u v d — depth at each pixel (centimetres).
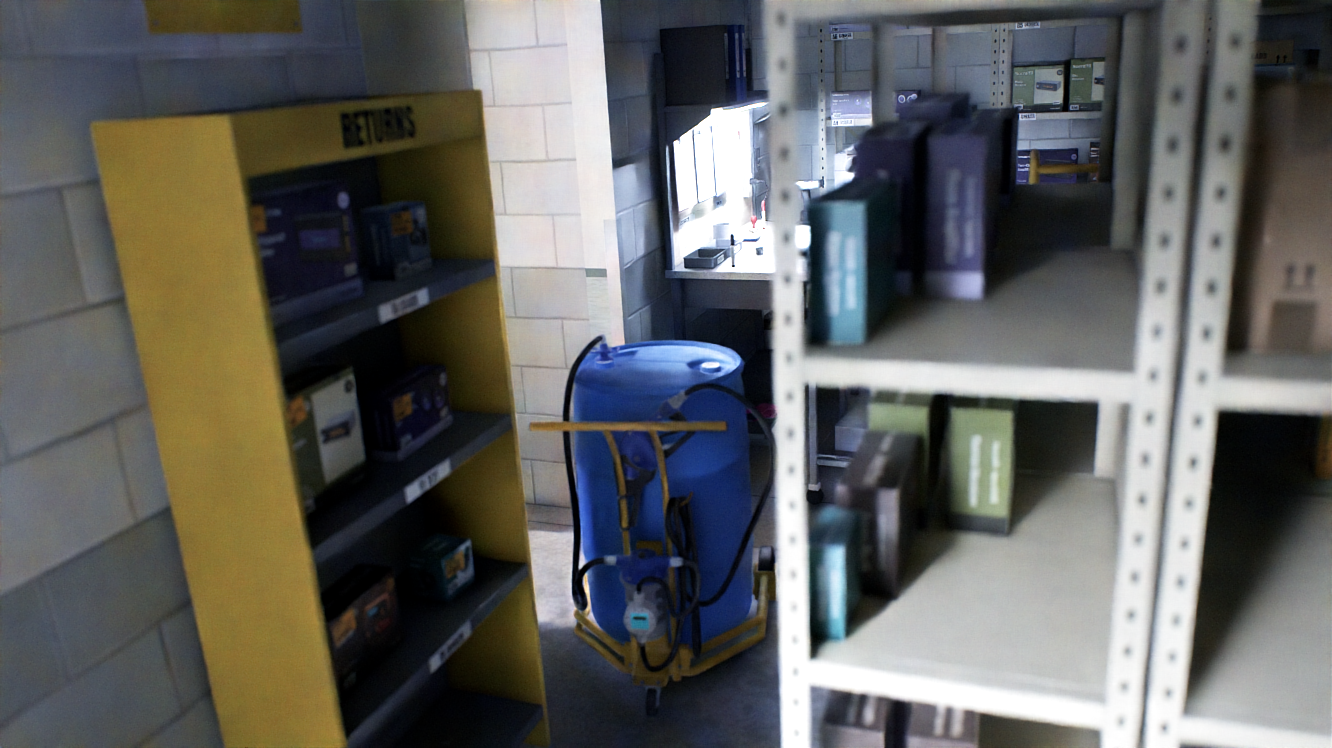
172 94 188.1
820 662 142.6
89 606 177.3
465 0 375.9
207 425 180.8
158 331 178.3
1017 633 146.4
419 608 242.1
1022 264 175.1
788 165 122.8
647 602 273.1
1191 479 117.0
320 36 224.8
